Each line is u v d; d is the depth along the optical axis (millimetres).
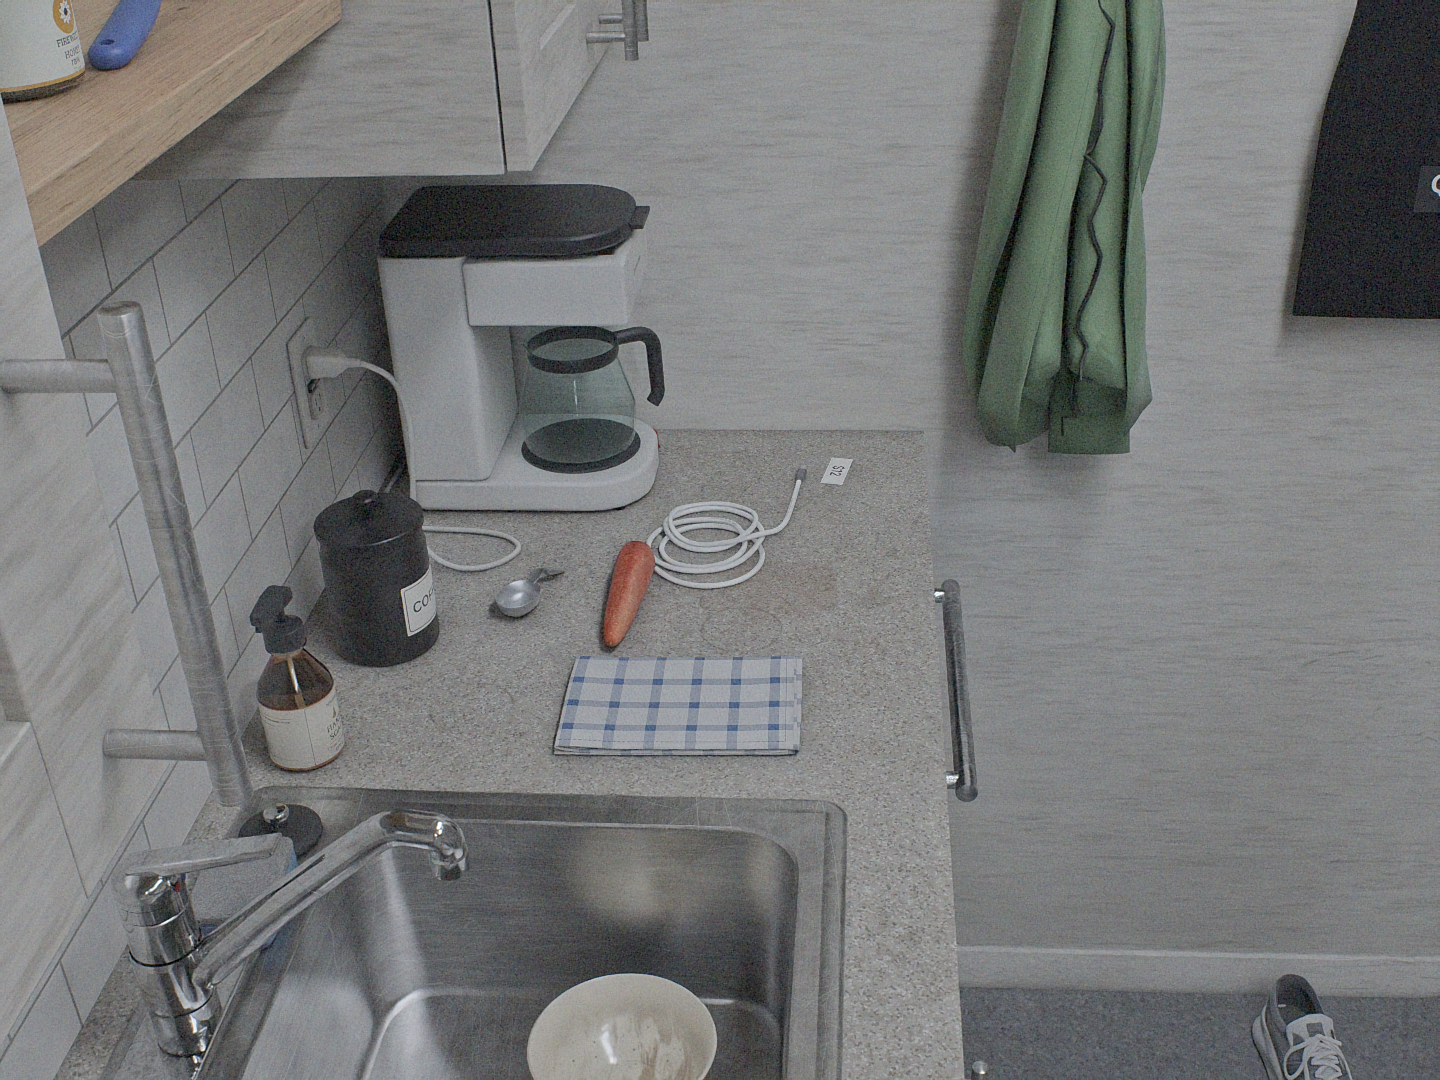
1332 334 1808
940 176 1754
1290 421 1867
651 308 1860
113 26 890
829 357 1873
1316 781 2126
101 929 1153
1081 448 1801
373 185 1784
